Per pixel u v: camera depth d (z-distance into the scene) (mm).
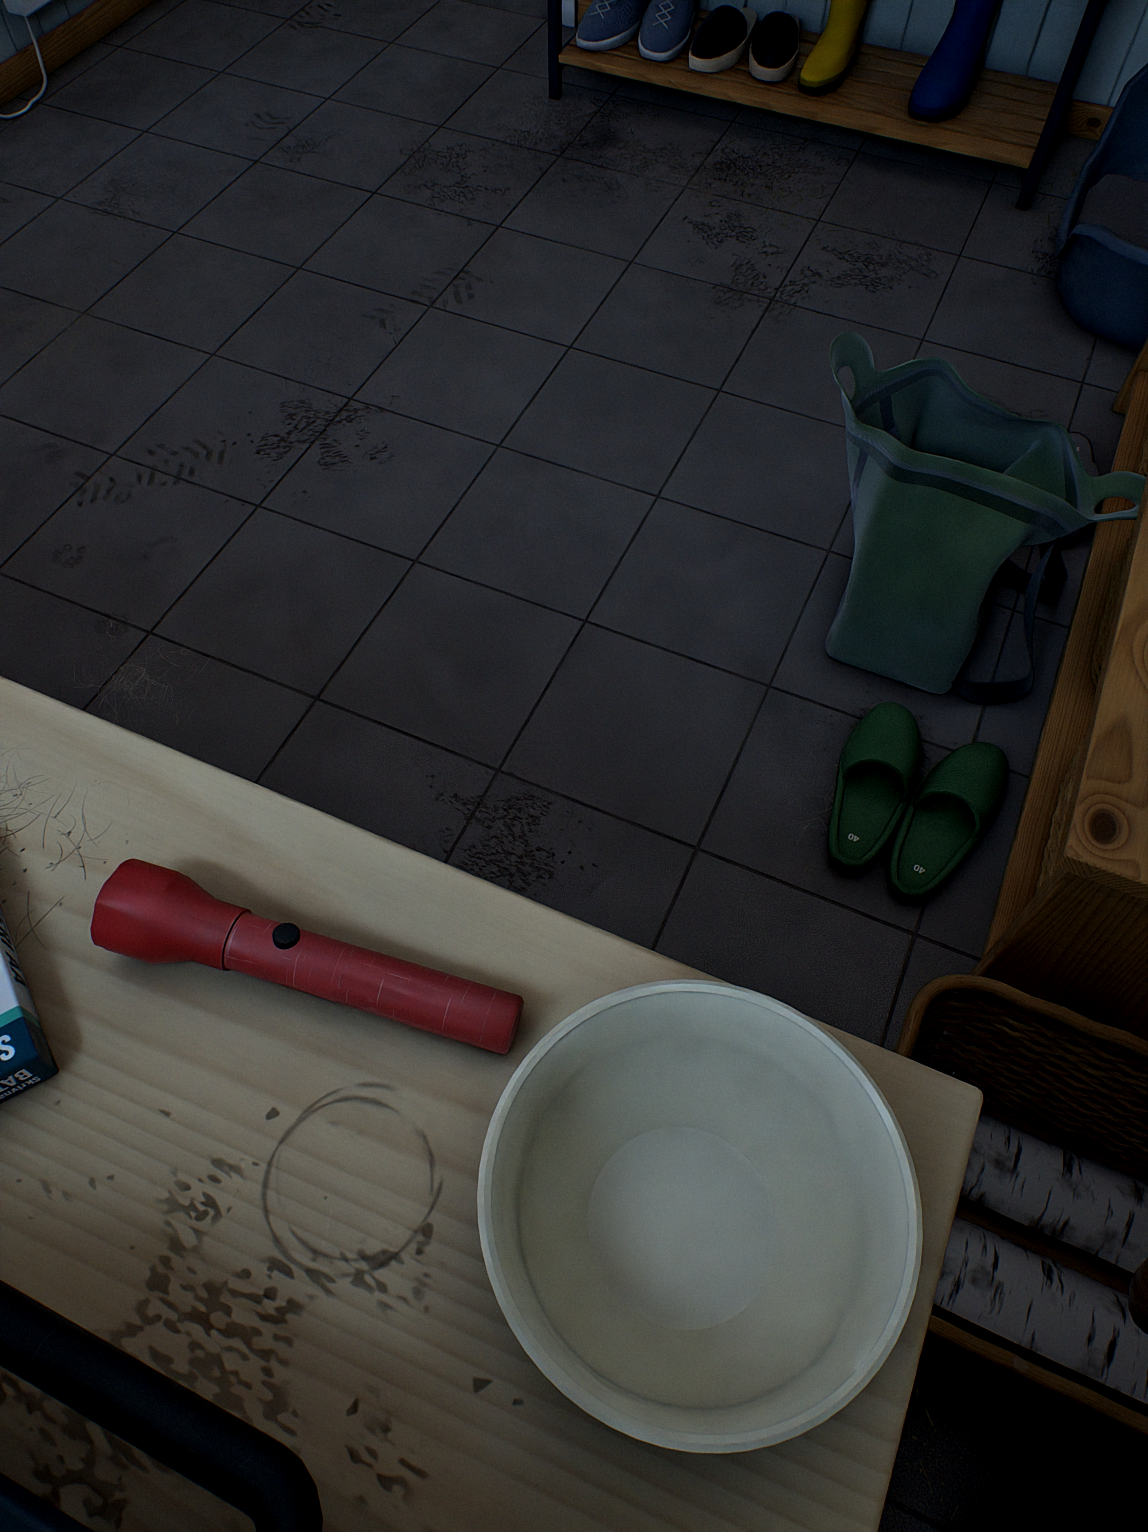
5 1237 366
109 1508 325
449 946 423
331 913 431
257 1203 372
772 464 1870
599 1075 370
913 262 2193
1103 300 1993
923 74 2281
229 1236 366
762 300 2123
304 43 2690
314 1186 375
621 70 2424
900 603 1486
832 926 1400
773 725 1572
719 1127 379
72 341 2050
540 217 2278
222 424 1924
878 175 2369
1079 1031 1083
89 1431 336
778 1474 330
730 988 350
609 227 2259
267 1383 343
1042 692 1605
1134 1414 888
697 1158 376
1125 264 1907
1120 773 998
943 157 2409
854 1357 297
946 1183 376
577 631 1668
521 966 419
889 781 1493
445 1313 354
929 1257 363
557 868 1445
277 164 2388
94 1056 399
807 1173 362
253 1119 387
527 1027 406
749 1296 353
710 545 1766
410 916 430
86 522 1792
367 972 393
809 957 1377
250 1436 285
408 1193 374
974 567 1410
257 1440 285
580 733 1564
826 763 1537
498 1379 343
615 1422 285
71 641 1655
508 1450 333
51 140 2441
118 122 2484
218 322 2082
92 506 1812
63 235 2239
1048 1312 1090
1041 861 1348
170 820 454
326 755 1542
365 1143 383
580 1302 342
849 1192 348
